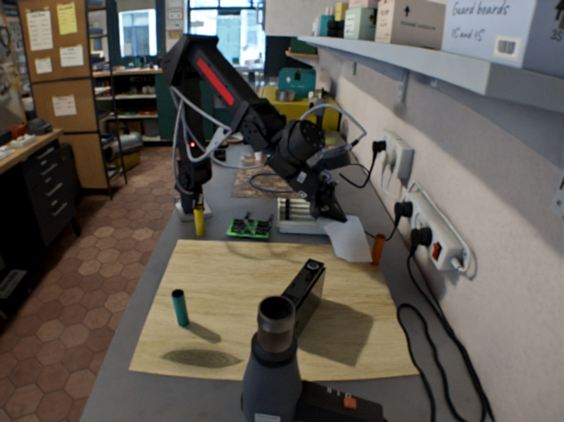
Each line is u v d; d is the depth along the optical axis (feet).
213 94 11.935
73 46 6.700
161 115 12.030
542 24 0.520
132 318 1.773
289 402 1.114
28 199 5.278
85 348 4.553
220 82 2.002
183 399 1.366
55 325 4.844
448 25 0.824
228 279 2.124
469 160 1.759
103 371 1.435
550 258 1.096
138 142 10.910
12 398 3.550
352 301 1.990
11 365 3.983
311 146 1.801
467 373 1.497
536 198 1.202
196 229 2.534
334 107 1.923
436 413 1.309
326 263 2.316
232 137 4.732
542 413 1.009
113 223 7.804
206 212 2.781
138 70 11.080
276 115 2.031
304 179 2.004
